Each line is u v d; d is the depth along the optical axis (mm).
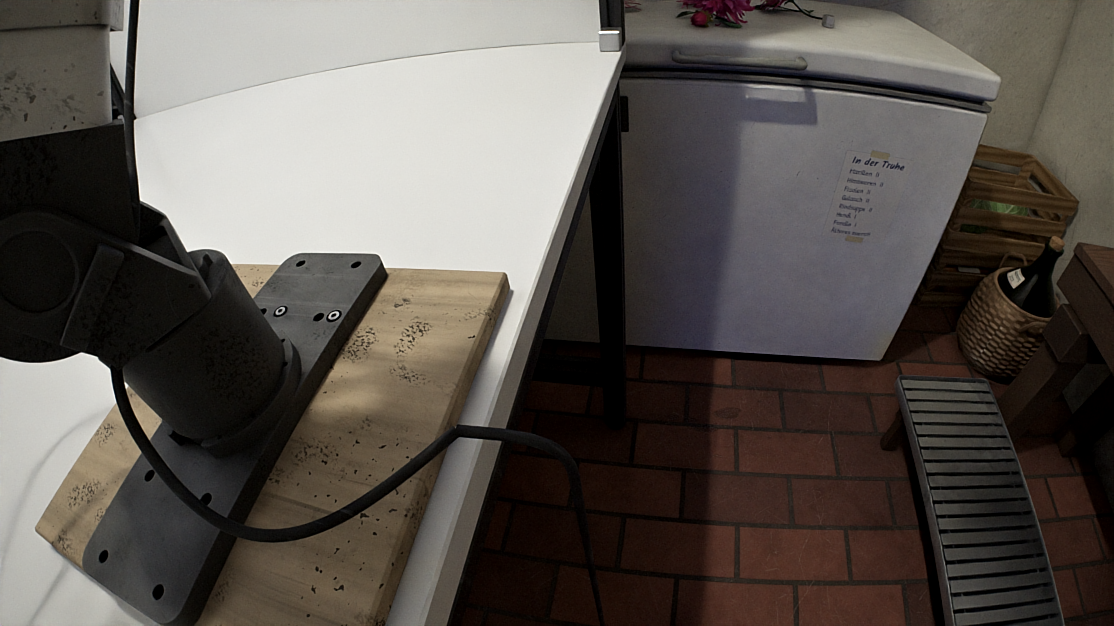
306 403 193
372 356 212
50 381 234
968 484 785
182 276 121
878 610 810
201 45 681
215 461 163
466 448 188
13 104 70
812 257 1029
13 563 141
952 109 723
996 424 891
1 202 75
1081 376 1009
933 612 778
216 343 148
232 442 162
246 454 165
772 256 1050
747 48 743
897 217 909
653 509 1048
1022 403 846
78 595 136
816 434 1134
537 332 307
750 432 1162
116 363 111
